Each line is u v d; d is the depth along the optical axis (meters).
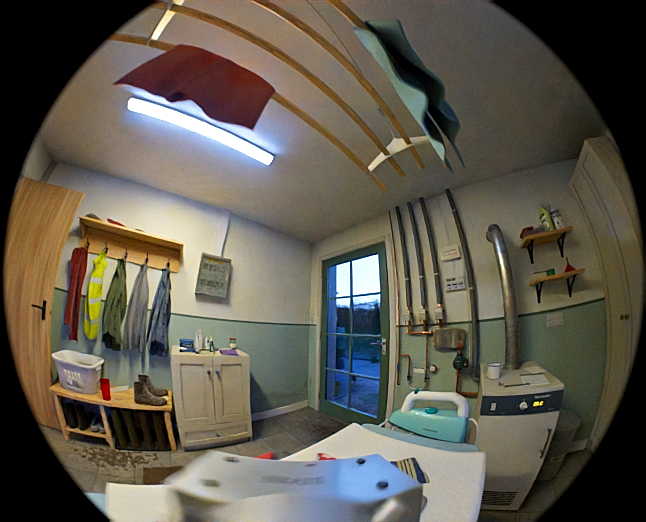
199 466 0.050
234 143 0.931
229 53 0.375
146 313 1.035
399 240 1.716
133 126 0.539
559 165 0.494
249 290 1.918
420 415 0.406
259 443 1.188
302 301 2.433
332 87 0.648
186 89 0.175
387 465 0.070
